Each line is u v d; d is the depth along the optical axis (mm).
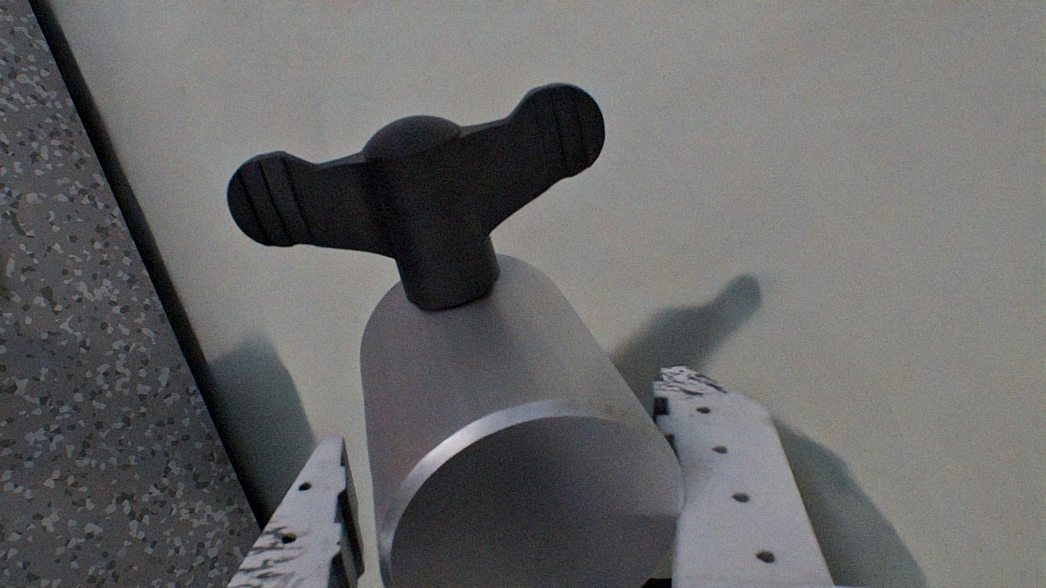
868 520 152
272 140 215
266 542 88
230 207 89
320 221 91
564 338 89
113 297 241
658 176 156
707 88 146
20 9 244
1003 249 127
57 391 220
